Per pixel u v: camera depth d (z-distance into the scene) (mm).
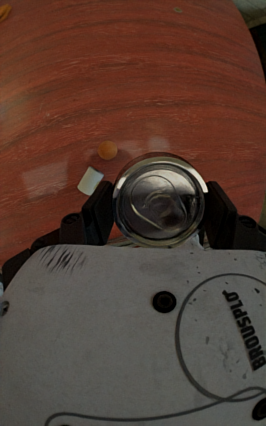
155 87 268
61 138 291
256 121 340
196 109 309
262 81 254
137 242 98
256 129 355
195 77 259
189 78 260
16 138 259
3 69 147
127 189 89
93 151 323
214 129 343
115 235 450
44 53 163
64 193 357
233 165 411
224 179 431
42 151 293
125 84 255
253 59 204
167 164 77
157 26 161
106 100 268
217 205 76
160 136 334
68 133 289
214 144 366
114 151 291
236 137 363
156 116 307
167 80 260
